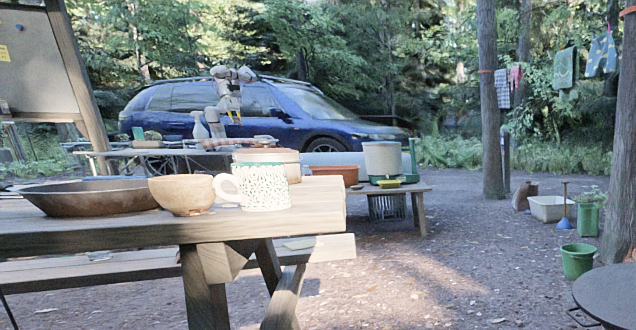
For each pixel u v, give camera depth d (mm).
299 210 790
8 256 615
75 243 642
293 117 6294
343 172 3295
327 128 6234
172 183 690
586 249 2682
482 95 5108
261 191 764
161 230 682
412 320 2009
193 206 719
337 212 786
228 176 746
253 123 6291
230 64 10057
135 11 9183
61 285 1261
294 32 9063
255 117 6307
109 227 654
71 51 2647
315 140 6298
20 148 8207
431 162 10846
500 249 3212
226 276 749
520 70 4285
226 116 6341
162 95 6405
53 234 629
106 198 709
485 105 5135
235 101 2876
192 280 750
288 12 8917
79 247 645
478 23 4875
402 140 7025
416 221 3904
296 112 6305
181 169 6615
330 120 6371
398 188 3384
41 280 1239
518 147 10085
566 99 3524
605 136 9492
